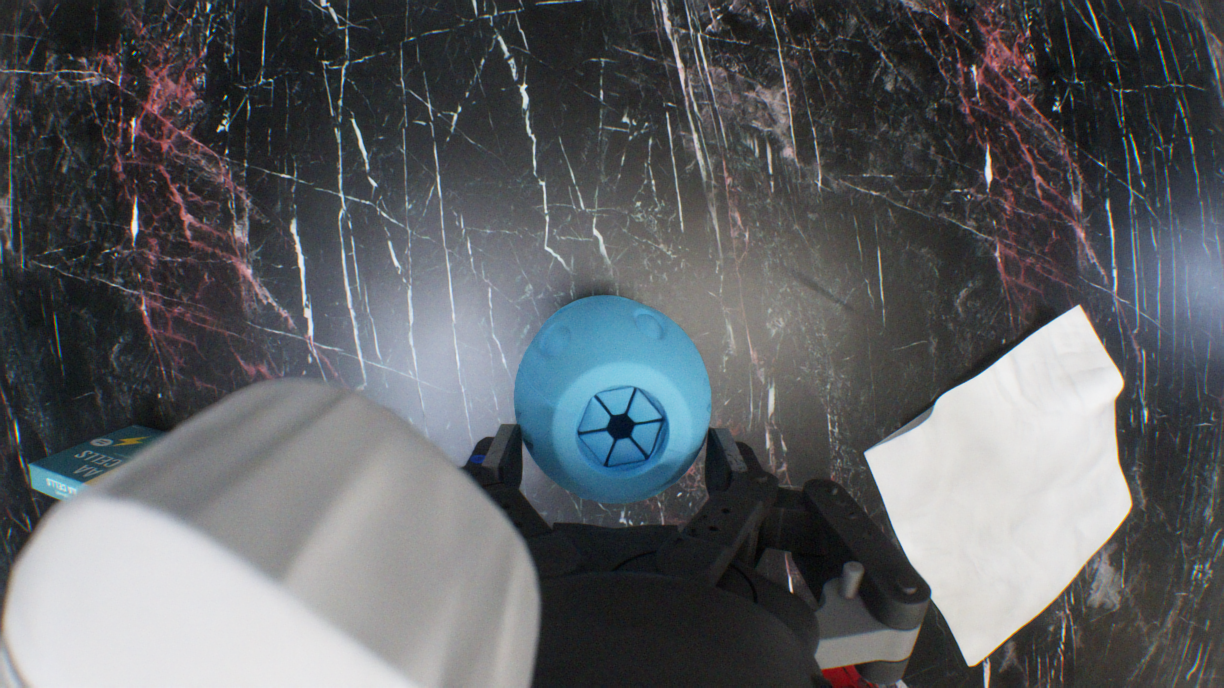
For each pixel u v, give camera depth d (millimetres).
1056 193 347
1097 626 396
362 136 322
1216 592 411
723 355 347
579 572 113
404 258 332
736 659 67
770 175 337
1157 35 336
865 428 358
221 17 306
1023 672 394
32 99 299
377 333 336
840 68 331
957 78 335
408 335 337
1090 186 348
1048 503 371
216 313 329
